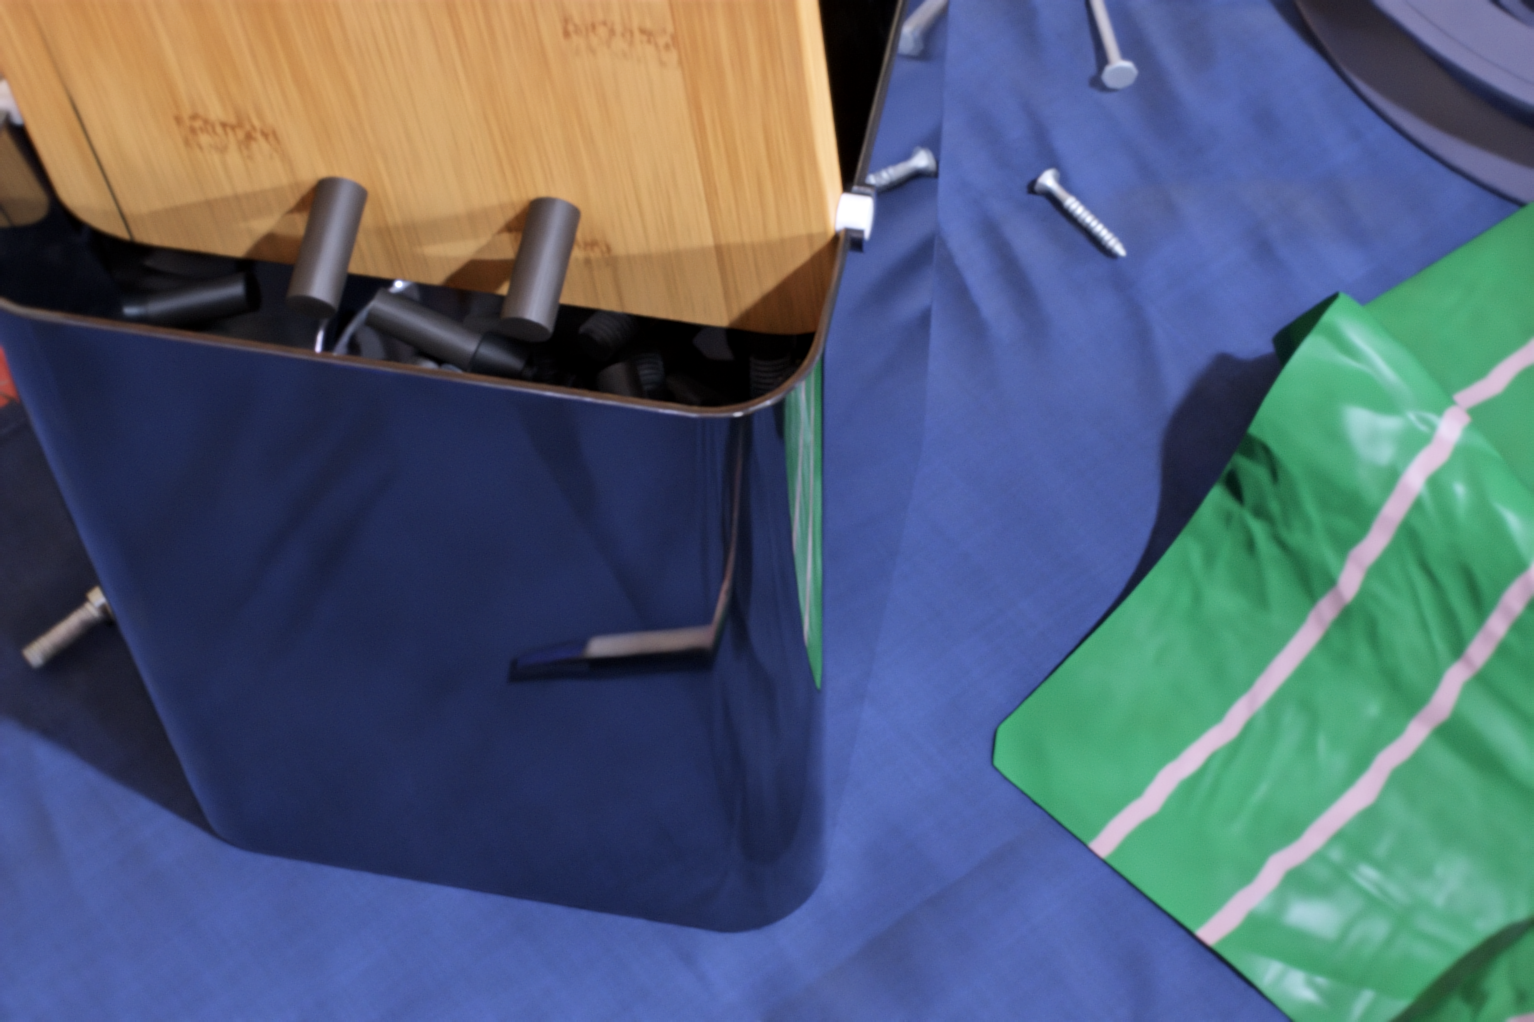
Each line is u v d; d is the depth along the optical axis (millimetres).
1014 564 1040
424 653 901
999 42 1122
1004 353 1072
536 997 985
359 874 1004
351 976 990
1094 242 1088
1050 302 1079
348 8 776
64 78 823
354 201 838
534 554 854
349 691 923
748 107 781
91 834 1012
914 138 902
